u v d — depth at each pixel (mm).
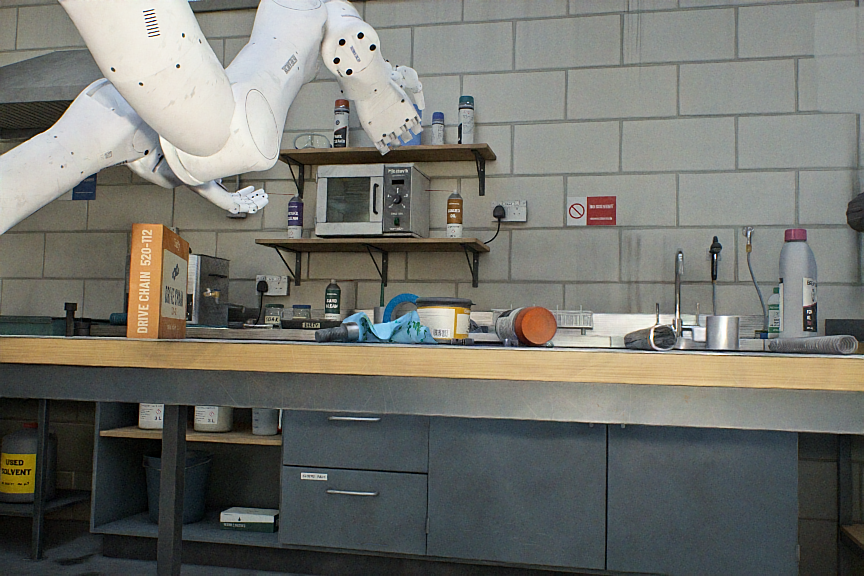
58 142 1107
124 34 697
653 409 1017
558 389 1044
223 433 3341
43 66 3665
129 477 3535
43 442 3283
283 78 944
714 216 3416
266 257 3841
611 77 3547
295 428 3126
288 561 3168
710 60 3465
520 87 3631
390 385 1092
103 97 1172
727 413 998
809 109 3362
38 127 4101
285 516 3111
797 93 3381
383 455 3044
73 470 3990
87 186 4067
